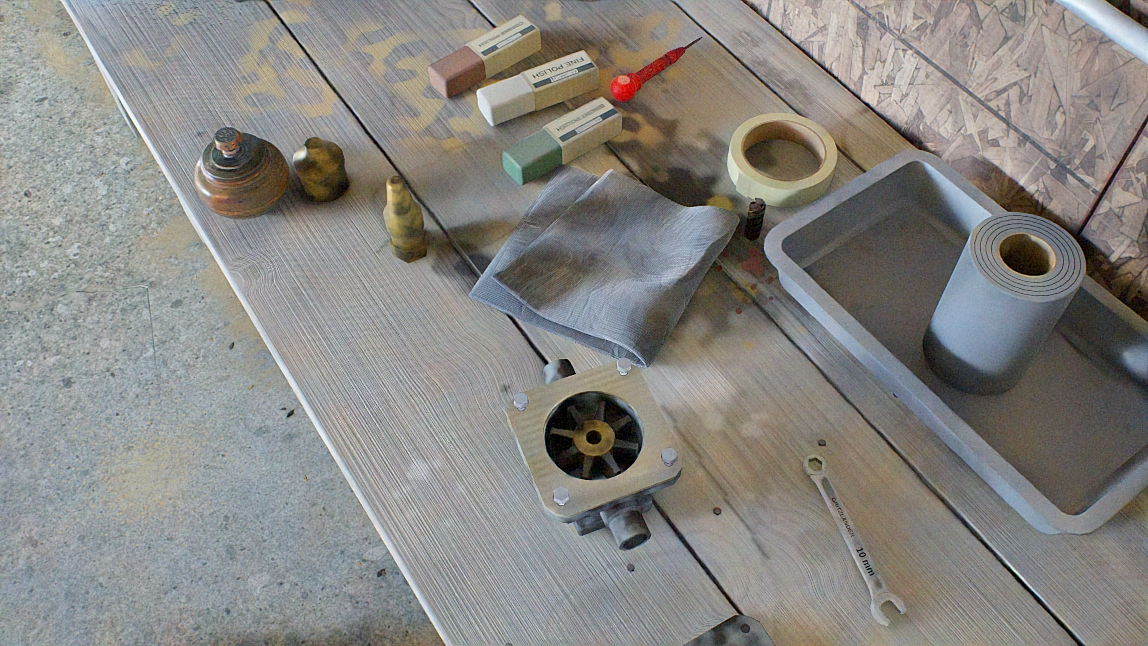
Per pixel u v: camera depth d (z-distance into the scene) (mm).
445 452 822
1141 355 831
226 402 1755
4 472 1682
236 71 1075
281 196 950
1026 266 796
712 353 874
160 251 1943
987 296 756
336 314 899
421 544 778
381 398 850
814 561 769
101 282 1902
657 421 763
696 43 1097
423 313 899
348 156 1006
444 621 744
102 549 1606
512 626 742
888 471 811
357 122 1033
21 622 1541
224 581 1576
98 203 2012
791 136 1009
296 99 1051
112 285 1898
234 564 1591
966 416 833
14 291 1891
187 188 983
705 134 1020
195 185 936
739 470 812
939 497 803
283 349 878
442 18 1122
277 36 1106
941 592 755
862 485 804
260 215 951
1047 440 821
